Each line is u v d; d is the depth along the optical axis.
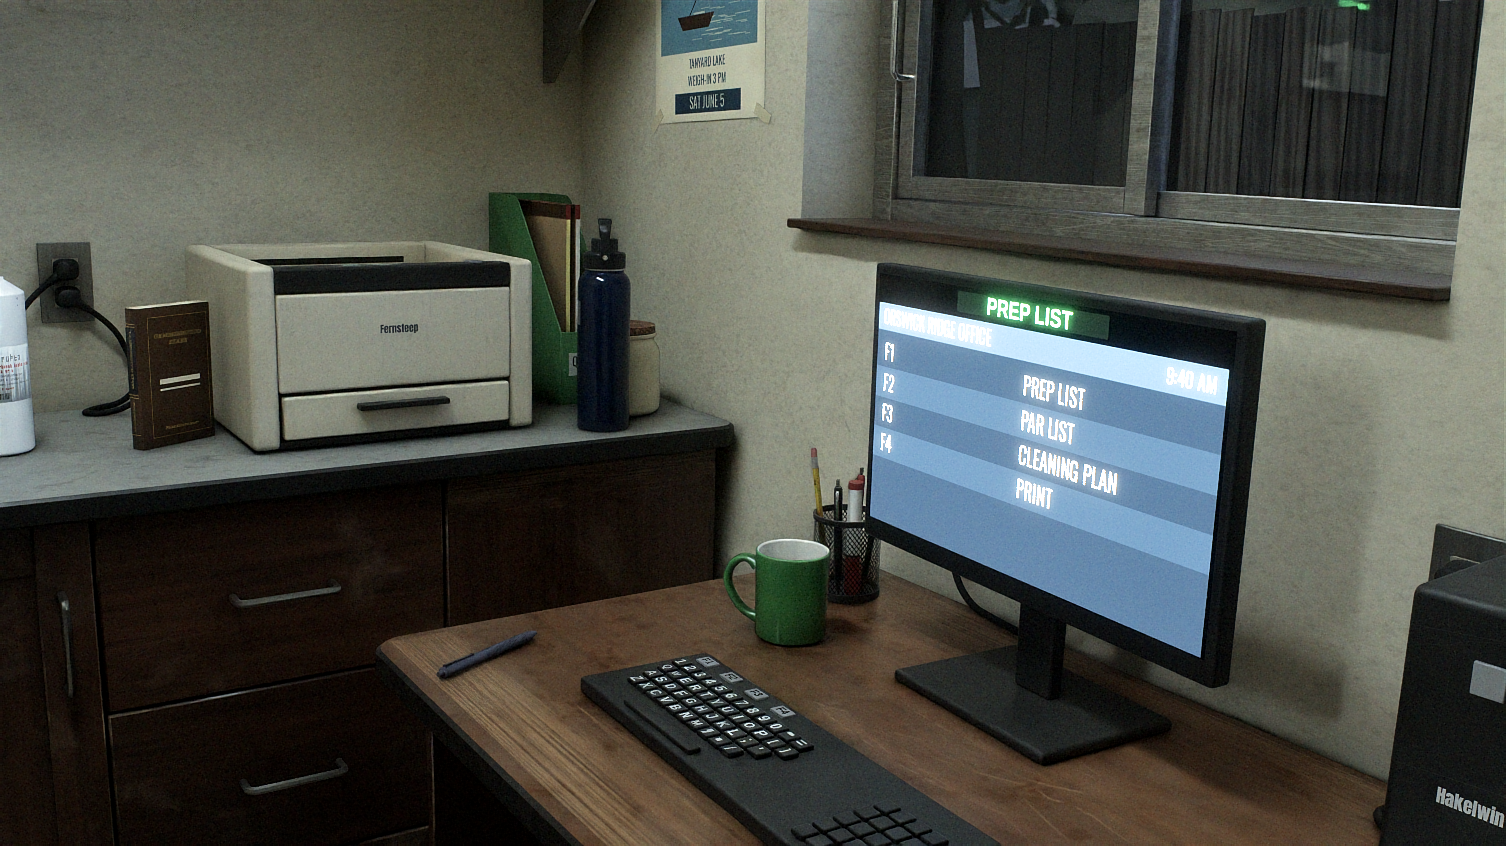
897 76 1.768
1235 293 1.245
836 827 0.994
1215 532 1.023
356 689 1.716
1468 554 1.074
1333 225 1.325
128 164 1.912
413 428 1.769
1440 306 1.082
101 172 1.894
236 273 1.657
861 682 1.322
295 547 1.639
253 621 1.625
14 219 1.842
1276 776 1.139
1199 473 1.032
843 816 1.009
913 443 1.351
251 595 1.618
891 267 1.364
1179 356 1.042
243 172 2.004
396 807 1.777
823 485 1.811
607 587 1.903
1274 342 1.215
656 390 1.993
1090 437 1.133
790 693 1.290
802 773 1.089
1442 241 1.216
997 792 1.099
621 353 1.849
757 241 1.891
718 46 1.927
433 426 1.784
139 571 1.539
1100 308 1.113
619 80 2.180
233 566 1.600
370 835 1.763
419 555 1.733
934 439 1.321
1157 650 1.085
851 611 1.526
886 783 1.075
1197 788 1.115
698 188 2.008
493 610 1.808
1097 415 1.124
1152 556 1.081
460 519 1.757
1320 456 1.186
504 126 2.224
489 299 1.800
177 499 1.518
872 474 1.418
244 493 1.560
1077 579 1.159
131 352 1.649
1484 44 1.033
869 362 1.706
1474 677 0.685
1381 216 1.282
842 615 1.512
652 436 1.862
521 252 2.102
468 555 1.773
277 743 1.669
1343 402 1.163
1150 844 1.020
